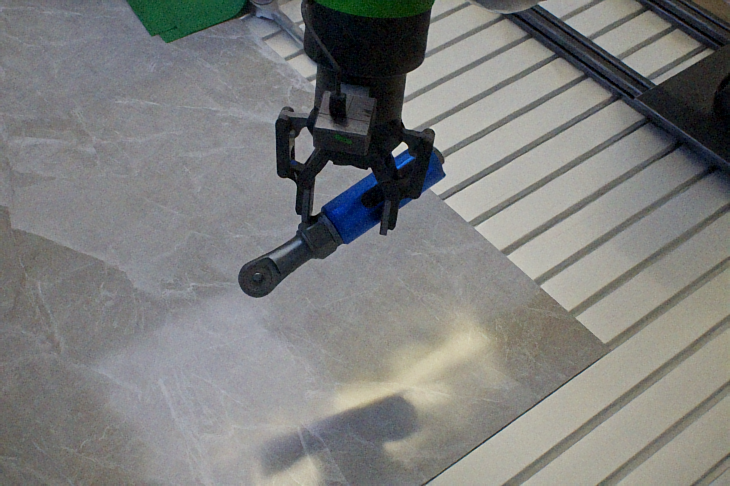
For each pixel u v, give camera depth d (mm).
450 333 1095
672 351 1084
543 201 1228
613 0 1500
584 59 1373
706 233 1196
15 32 1435
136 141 1289
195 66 1389
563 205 1224
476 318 1109
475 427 1019
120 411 1027
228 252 1168
